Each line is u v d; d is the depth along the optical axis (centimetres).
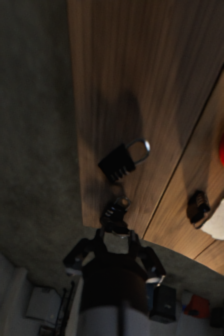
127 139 8.1
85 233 106.7
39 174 47.7
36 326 331.7
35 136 27.5
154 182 13.6
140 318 10.9
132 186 15.1
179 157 9.0
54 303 284.1
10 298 178.2
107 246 122.7
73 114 21.1
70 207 76.7
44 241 120.6
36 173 46.7
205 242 22.8
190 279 145.5
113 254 15.3
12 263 171.0
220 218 15.3
